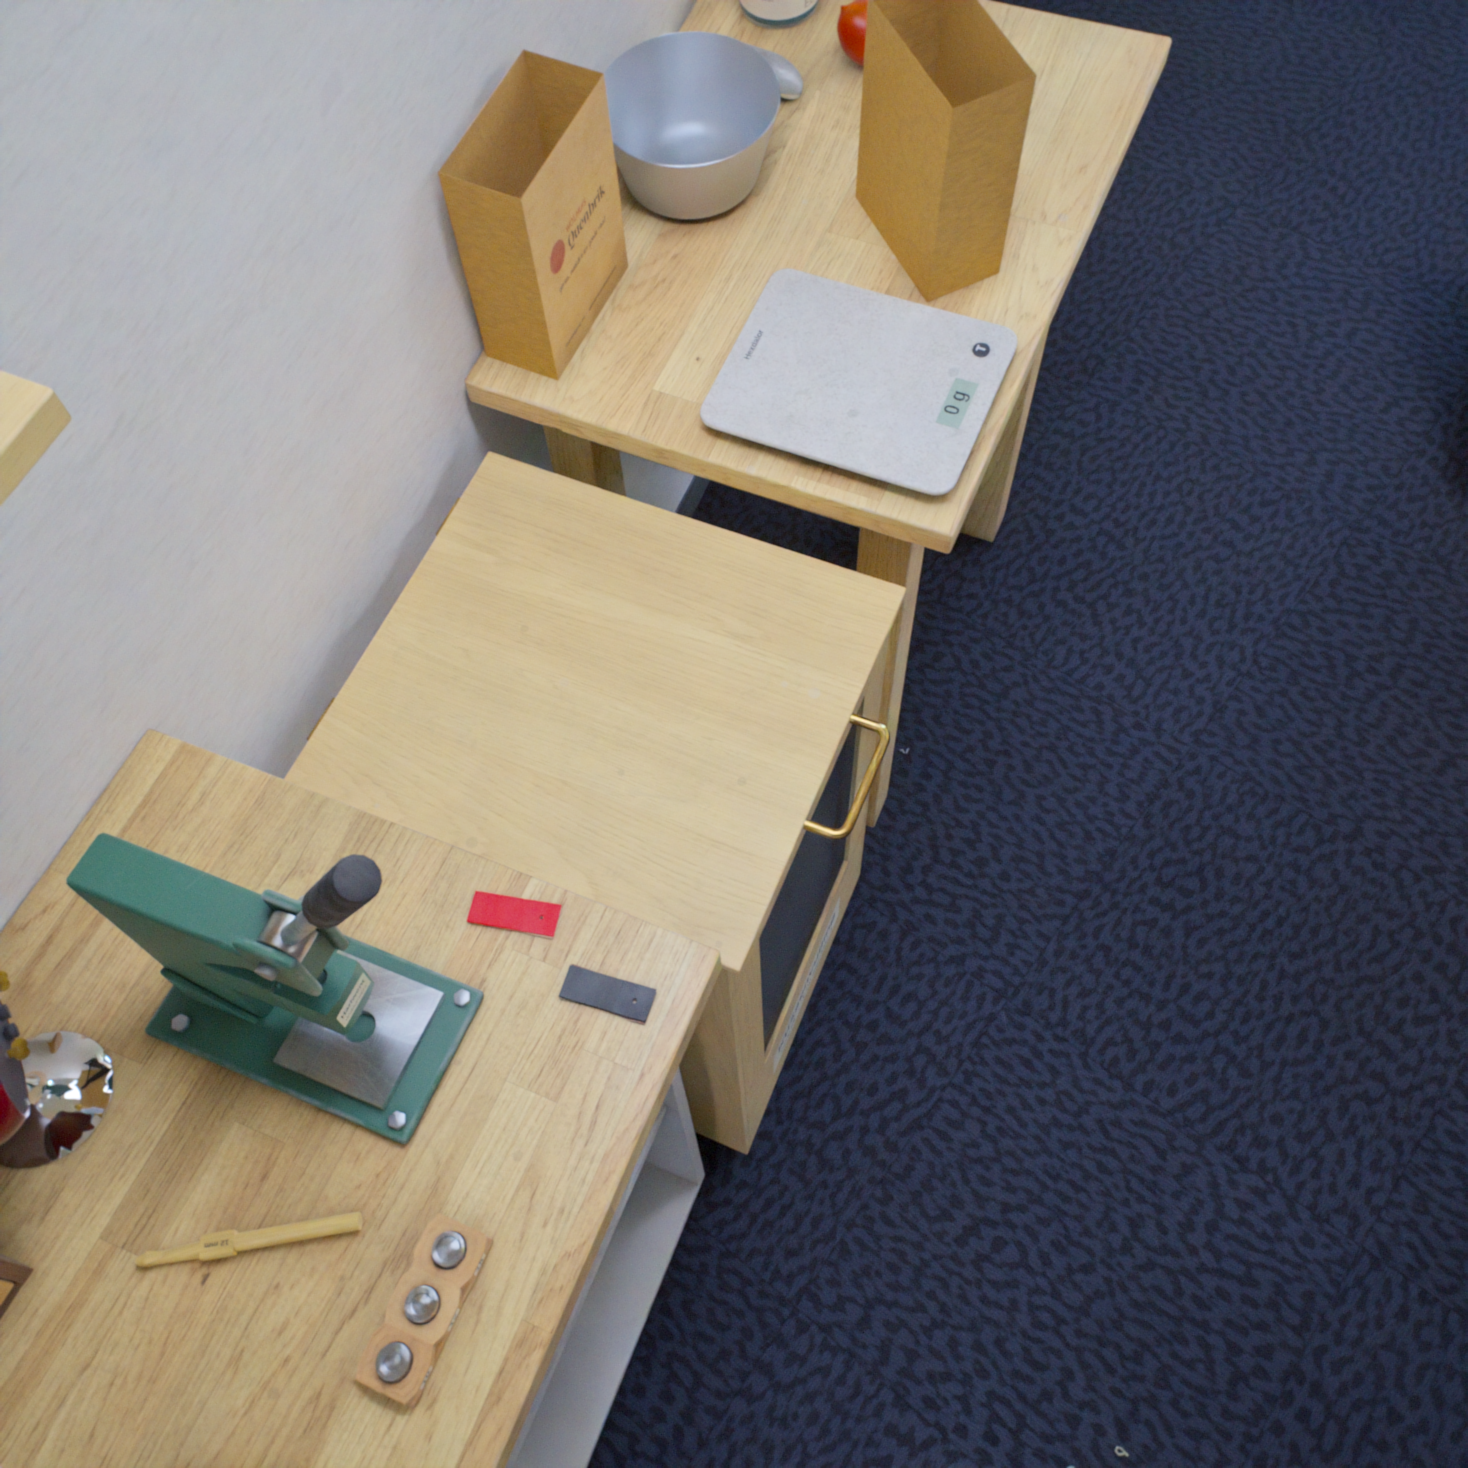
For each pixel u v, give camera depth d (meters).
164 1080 1.040
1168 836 2.068
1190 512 2.329
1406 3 2.834
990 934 2.010
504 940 1.076
